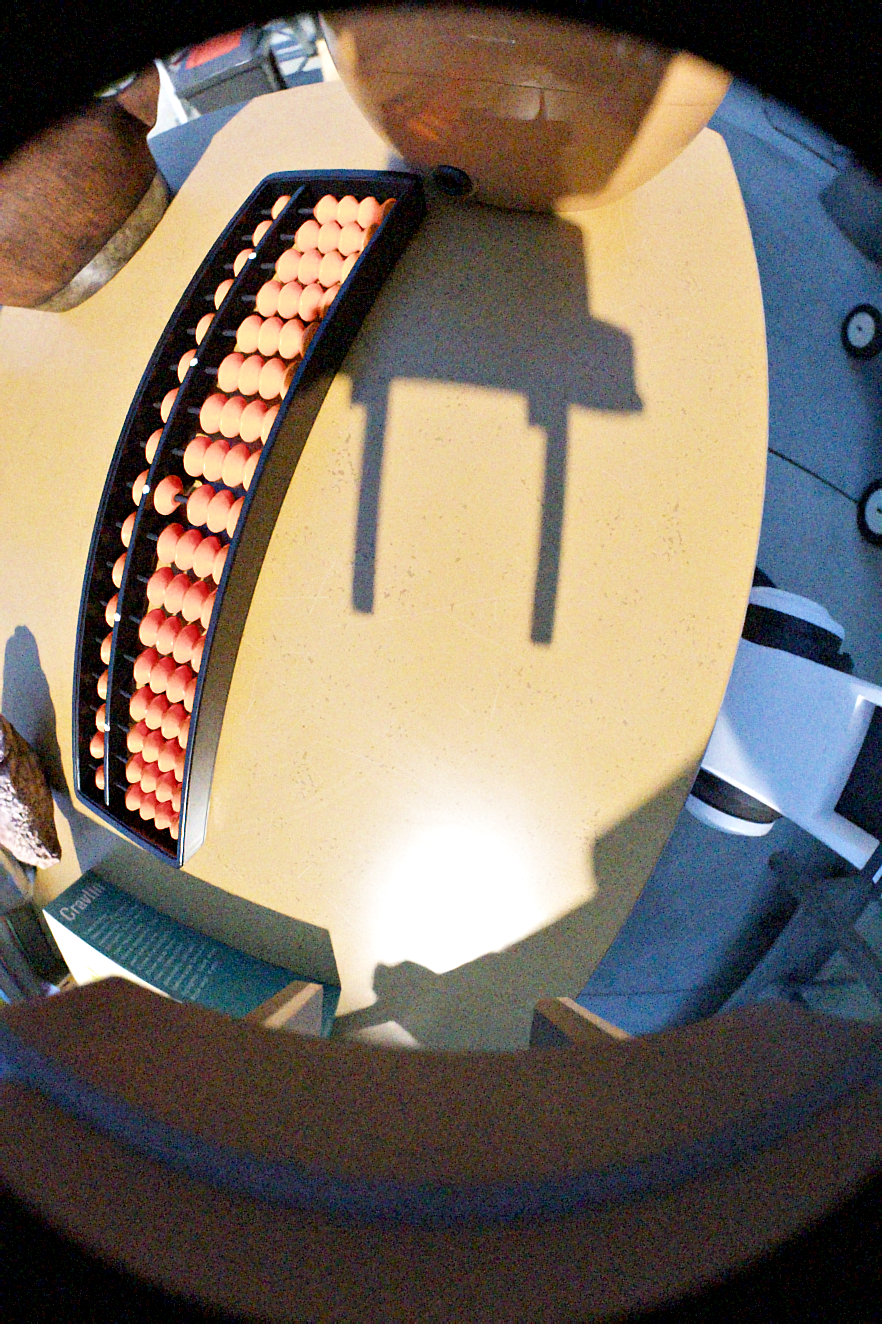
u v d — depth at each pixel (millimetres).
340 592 142
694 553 126
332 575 141
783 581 770
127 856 188
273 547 140
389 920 175
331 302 101
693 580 128
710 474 118
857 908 728
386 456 129
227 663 144
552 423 121
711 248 88
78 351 122
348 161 91
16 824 140
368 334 118
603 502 126
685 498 122
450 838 161
